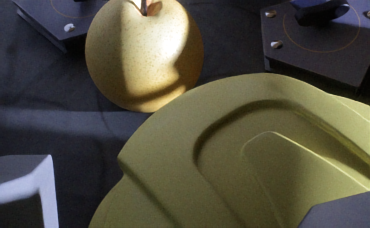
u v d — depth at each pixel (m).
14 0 0.566
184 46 0.464
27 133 0.512
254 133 0.295
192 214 0.274
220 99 0.318
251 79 0.332
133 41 0.450
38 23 0.551
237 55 0.531
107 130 0.505
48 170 0.170
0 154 0.504
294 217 0.260
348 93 0.493
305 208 0.262
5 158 0.167
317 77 0.497
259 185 0.273
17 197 0.145
